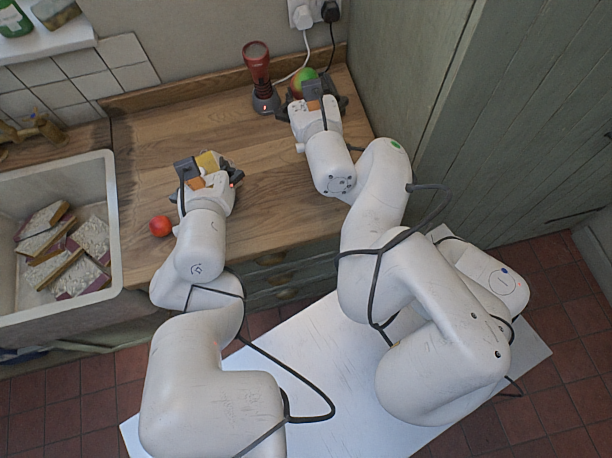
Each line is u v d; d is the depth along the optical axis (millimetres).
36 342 1164
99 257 1230
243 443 373
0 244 1217
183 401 363
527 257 1846
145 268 981
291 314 1808
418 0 654
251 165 1080
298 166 1070
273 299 1606
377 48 908
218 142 1116
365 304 467
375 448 834
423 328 439
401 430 844
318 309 954
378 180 581
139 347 1792
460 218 1280
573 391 1620
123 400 1709
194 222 590
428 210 1132
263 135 1116
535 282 1799
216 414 366
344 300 487
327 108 748
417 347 428
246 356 922
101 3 882
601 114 852
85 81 1046
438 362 403
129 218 1039
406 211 1093
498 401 1622
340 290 495
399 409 454
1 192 1168
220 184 688
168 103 1174
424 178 922
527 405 1609
